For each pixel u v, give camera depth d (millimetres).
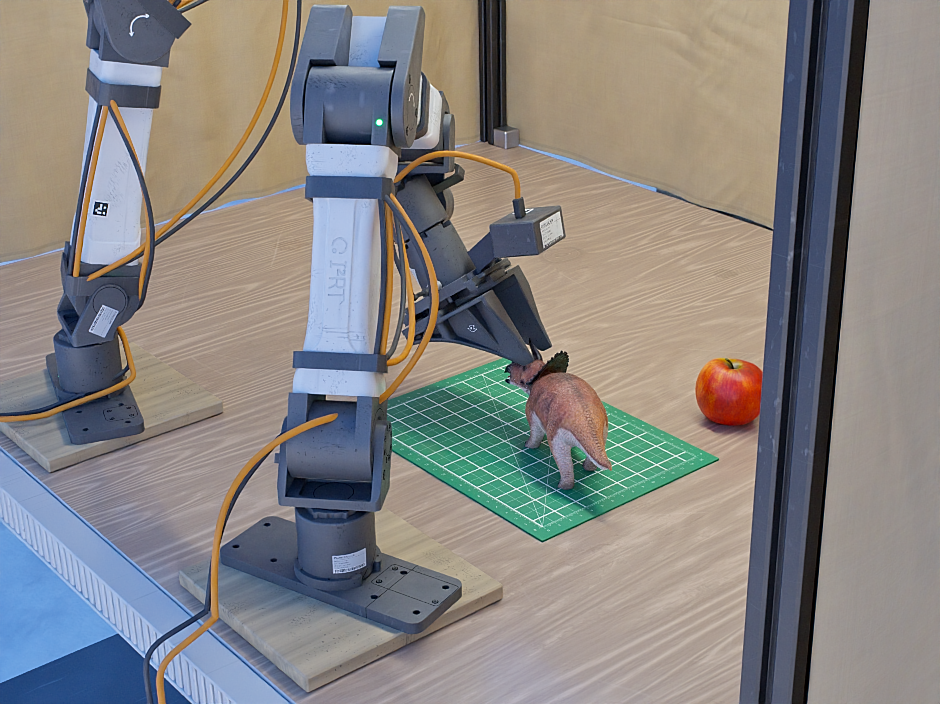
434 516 1339
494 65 2273
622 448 1441
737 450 1438
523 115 2298
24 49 1841
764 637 694
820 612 661
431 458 1430
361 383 1169
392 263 1171
